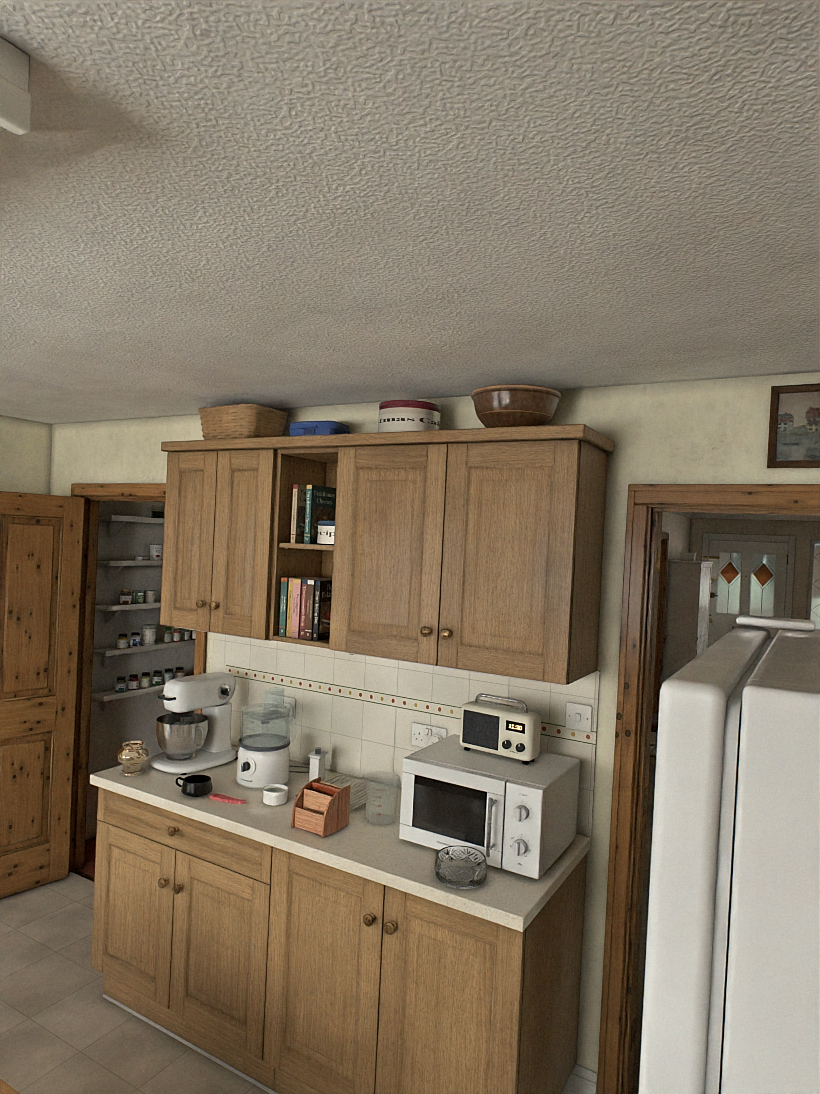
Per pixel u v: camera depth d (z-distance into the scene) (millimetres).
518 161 991
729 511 2164
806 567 8297
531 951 1904
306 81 839
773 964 544
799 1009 535
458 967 1938
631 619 2267
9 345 2170
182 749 2760
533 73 805
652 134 912
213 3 722
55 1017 2662
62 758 3659
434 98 859
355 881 2114
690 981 574
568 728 2376
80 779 3788
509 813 2033
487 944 1903
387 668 2743
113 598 4256
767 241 1204
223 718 2948
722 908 574
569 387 2371
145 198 1157
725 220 1136
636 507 2264
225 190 1117
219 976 2391
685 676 608
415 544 2329
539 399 2194
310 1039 2192
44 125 958
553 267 1361
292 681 2981
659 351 1895
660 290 1453
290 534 2716
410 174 1040
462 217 1170
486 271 1397
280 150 992
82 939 3171
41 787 3590
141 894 2595
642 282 1415
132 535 4351
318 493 2639
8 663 3445
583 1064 2341
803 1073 533
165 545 2932
